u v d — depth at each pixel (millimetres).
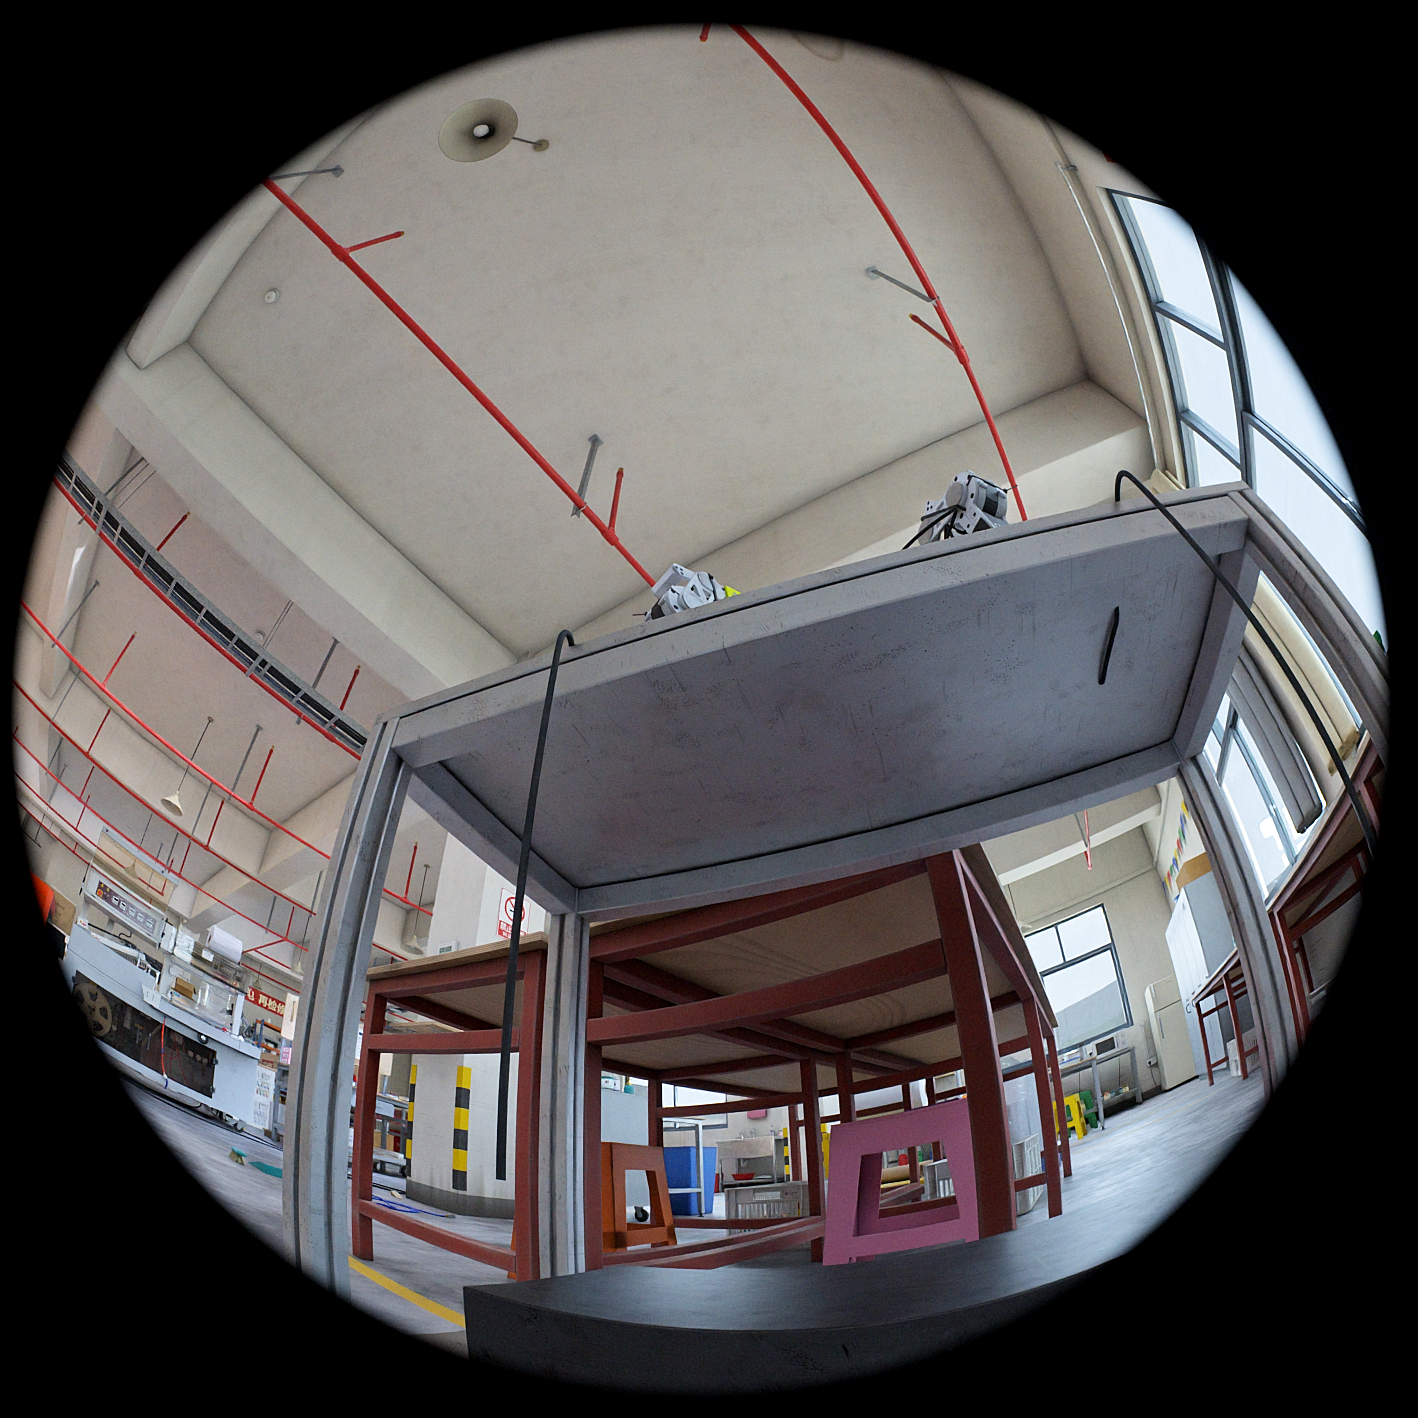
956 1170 805
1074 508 3022
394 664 3798
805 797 685
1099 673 552
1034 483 2928
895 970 708
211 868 7808
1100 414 2783
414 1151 2465
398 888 7742
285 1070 3457
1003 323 2831
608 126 2002
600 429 3431
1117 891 6760
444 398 3172
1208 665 510
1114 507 418
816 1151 1546
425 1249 1105
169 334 2040
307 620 4327
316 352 2769
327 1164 302
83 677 4498
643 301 2845
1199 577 454
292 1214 251
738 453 3585
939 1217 931
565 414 3341
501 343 2959
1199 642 518
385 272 2487
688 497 3807
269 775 5849
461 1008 1434
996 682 560
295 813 6408
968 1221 717
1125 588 471
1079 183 1506
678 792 670
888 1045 1910
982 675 552
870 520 3391
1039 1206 1299
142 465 2967
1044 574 419
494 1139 2557
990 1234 426
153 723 5148
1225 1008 3045
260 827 6619
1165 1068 4546
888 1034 1677
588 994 949
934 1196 1492
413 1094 2718
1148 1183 304
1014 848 6410
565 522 3901
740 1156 6991
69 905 4448
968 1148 827
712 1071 1913
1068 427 2883
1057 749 643
